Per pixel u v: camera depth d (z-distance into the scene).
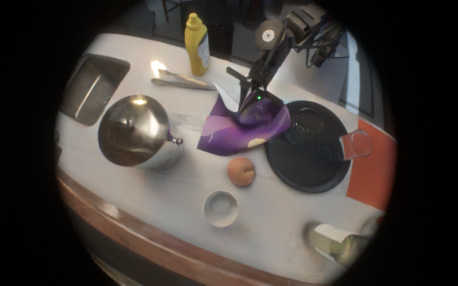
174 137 0.344
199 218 0.414
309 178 0.443
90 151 0.444
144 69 0.515
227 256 0.394
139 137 0.281
